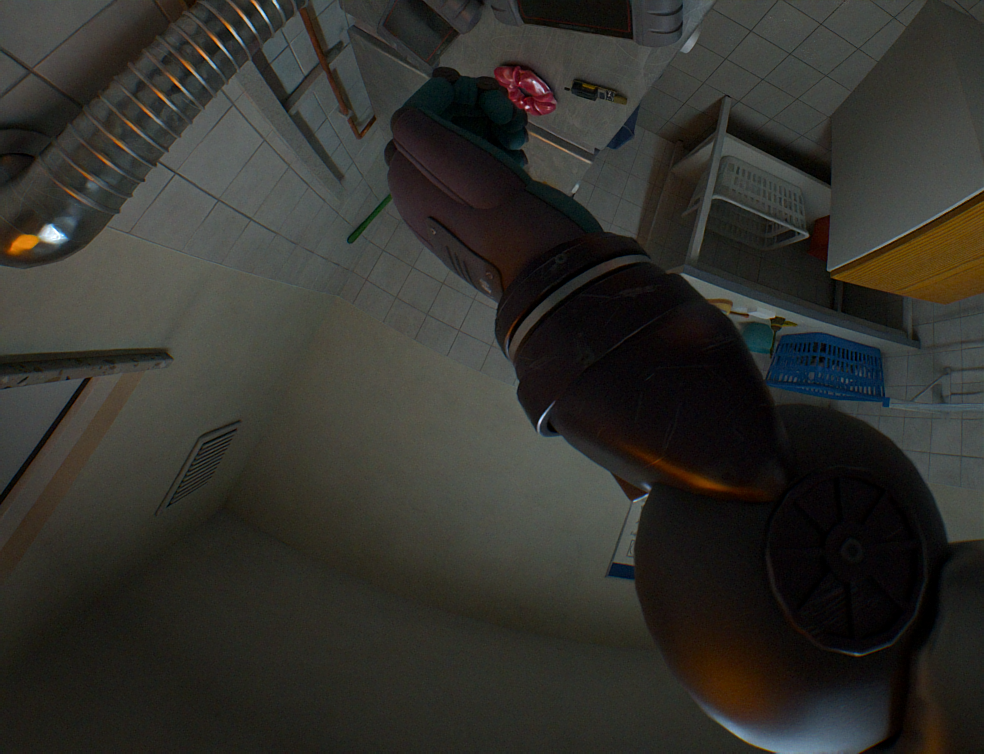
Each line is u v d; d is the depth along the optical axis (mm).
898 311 1699
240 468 803
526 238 118
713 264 2027
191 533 559
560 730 464
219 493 691
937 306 1498
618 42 495
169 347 469
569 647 785
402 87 805
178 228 459
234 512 727
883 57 1452
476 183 128
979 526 740
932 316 1493
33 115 208
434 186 138
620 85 555
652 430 65
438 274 1563
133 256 374
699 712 582
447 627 714
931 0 1198
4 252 151
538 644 764
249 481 810
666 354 79
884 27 1372
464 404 1301
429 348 1377
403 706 411
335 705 353
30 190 173
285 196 785
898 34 1368
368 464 1027
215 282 590
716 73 1853
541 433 88
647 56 497
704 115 2102
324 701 351
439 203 135
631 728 504
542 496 1167
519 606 865
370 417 1136
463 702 473
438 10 502
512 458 1230
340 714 340
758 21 1566
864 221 1205
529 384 87
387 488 999
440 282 1548
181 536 522
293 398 1054
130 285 371
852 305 2023
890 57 1396
